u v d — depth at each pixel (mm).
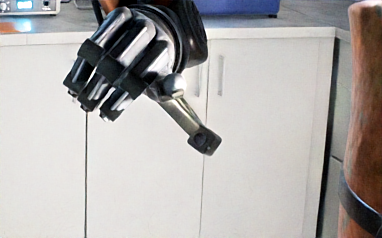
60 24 2826
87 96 535
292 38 3009
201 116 2972
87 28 2778
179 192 3025
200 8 3011
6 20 2862
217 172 3055
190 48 705
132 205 2976
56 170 2844
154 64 541
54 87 2763
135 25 552
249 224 3162
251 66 2984
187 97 2934
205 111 2972
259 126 3061
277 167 3135
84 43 529
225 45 2929
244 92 3003
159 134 2937
